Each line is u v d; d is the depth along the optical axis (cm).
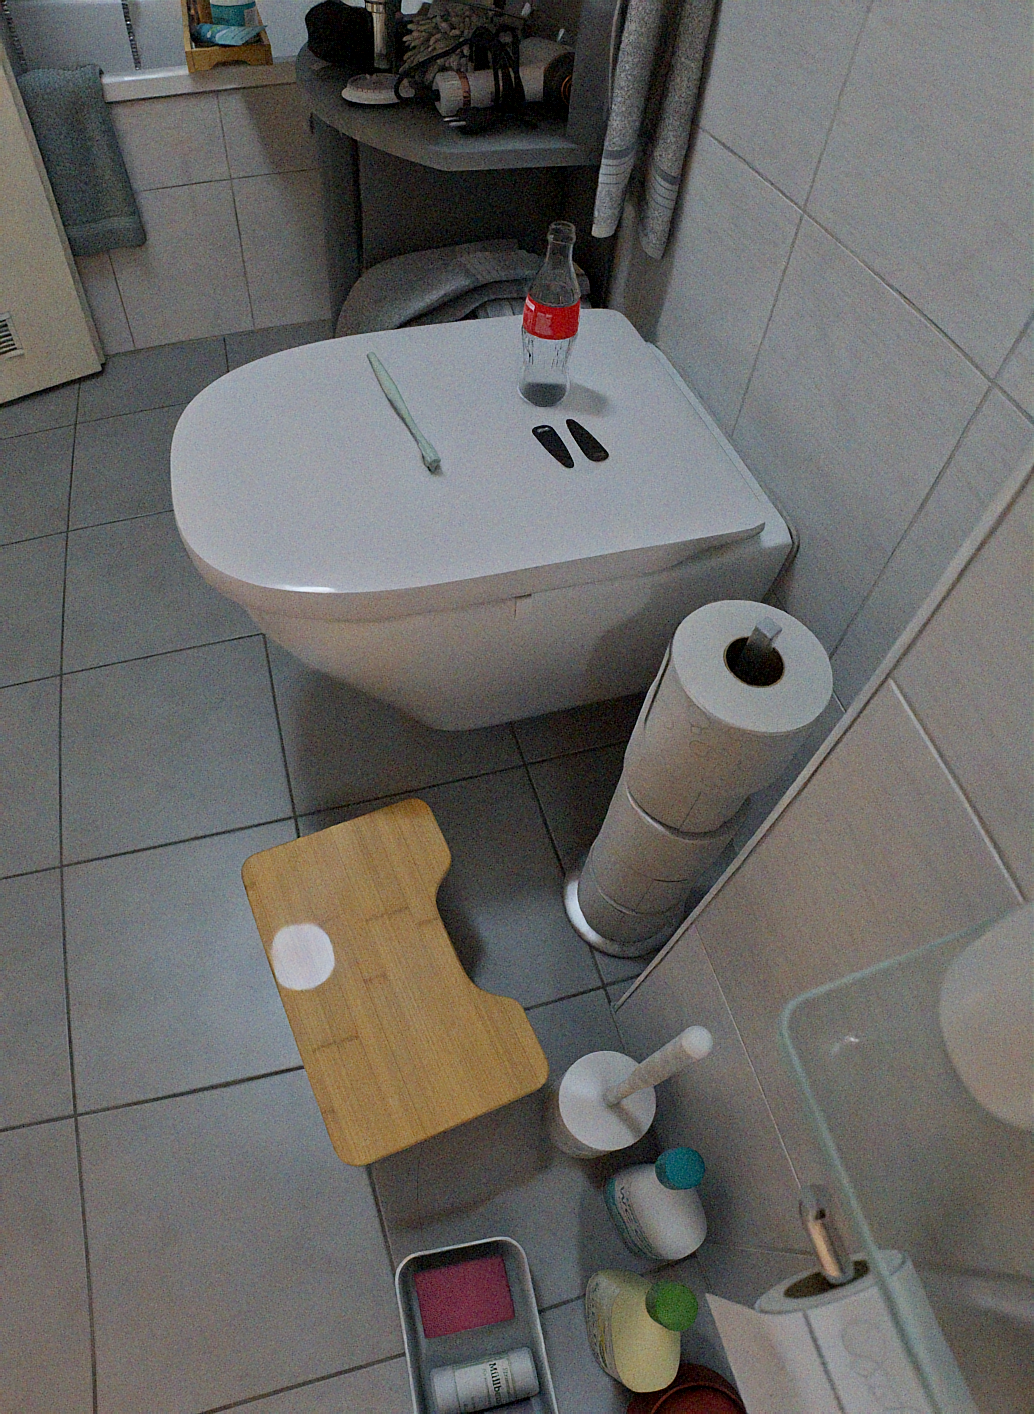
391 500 67.9
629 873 78.3
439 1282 69.0
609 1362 60.0
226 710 108.9
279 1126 79.7
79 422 143.3
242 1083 82.0
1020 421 47.3
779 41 58.5
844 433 64.9
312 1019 69.4
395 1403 65.6
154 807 100.0
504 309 98.5
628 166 77.8
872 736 35.9
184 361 155.3
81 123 118.1
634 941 91.7
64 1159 75.7
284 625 68.3
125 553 124.5
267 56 118.3
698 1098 67.0
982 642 28.1
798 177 61.4
